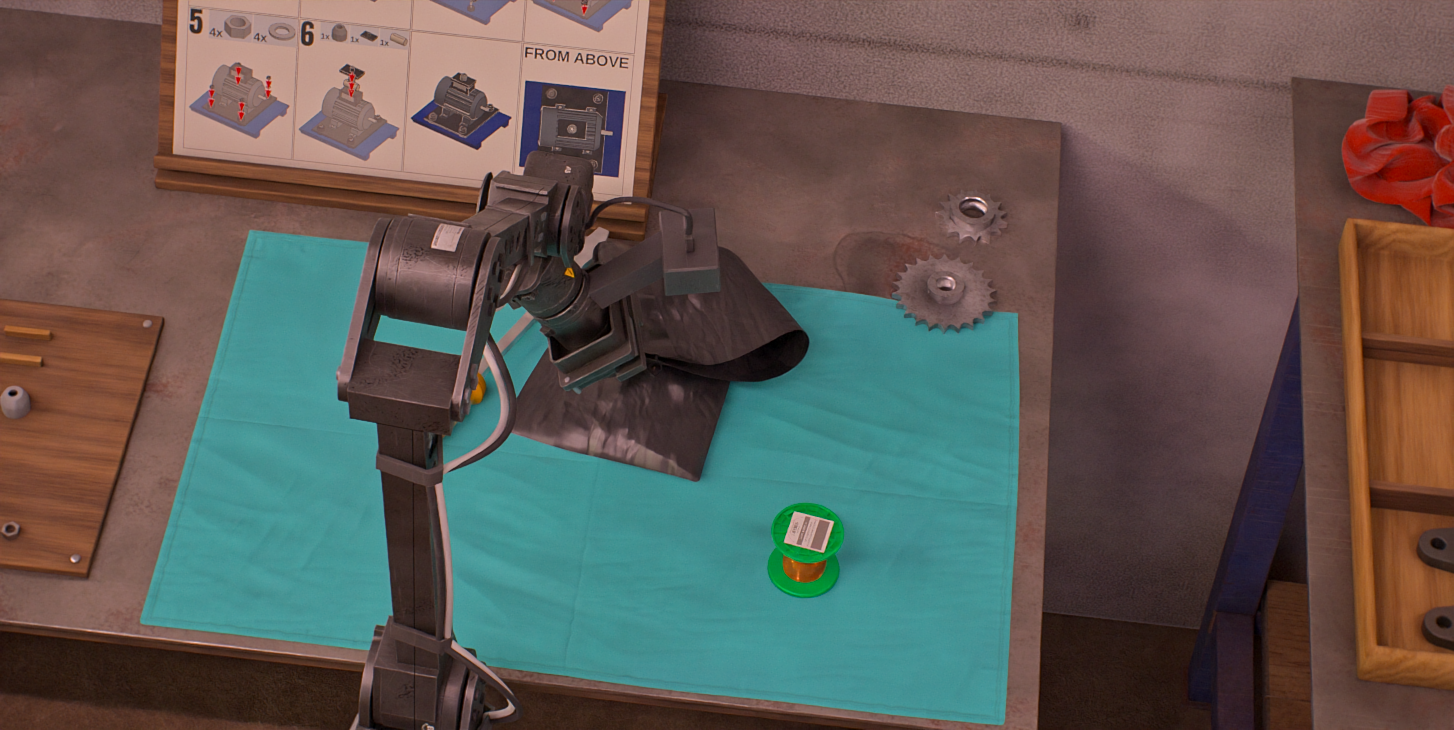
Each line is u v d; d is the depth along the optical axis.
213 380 2.572
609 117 2.671
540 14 2.644
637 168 2.685
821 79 2.824
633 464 2.528
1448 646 2.317
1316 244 2.609
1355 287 2.523
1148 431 3.162
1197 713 3.340
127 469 2.505
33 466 2.490
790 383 2.603
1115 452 3.194
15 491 2.472
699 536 2.489
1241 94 2.784
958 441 2.570
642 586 2.452
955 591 2.466
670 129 2.800
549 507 2.501
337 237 2.689
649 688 2.388
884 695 2.394
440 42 2.658
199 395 2.561
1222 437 3.157
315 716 3.277
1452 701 2.299
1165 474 3.213
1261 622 3.198
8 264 2.647
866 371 2.617
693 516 2.502
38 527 2.450
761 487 2.526
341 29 2.660
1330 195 2.649
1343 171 2.669
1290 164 2.846
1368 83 2.757
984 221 2.721
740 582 2.460
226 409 2.552
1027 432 2.582
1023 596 2.467
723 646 2.417
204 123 2.696
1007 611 2.455
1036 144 2.813
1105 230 2.939
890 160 2.789
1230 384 3.092
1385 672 2.295
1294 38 2.725
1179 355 3.066
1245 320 3.017
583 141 2.679
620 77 2.658
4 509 2.460
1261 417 3.127
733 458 2.545
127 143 2.752
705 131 2.801
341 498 2.496
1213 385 3.096
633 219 2.686
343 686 3.304
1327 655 2.321
